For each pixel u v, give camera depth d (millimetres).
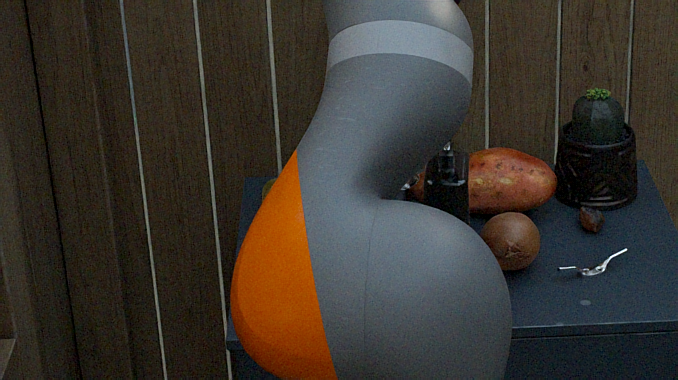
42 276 2009
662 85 2086
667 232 1863
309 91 2080
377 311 1174
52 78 2018
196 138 2109
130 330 2242
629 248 1829
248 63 2059
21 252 1541
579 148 1899
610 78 2080
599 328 1673
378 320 1175
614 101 1906
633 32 2052
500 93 2087
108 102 2081
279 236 1220
